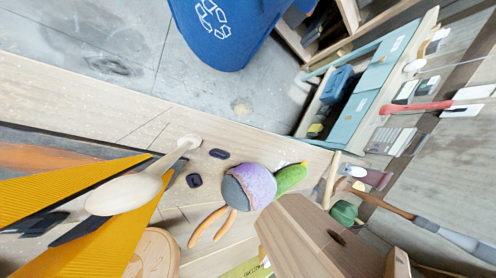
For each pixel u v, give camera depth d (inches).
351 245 6.20
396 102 22.94
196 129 4.50
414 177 21.72
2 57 2.22
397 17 28.97
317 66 42.10
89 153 2.99
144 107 3.51
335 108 40.33
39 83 2.51
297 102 48.41
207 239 7.26
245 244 10.04
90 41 18.77
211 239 7.46
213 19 14.94
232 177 4.16
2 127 2.27
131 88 22.99
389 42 21.91
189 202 5.57
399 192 22.56
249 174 4.13
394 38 21.41
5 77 2.31
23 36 16.03
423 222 10.89
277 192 6.29
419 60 17.83
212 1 12.75
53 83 2.60
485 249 8.38
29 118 2.60
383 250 19.56
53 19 16.63
